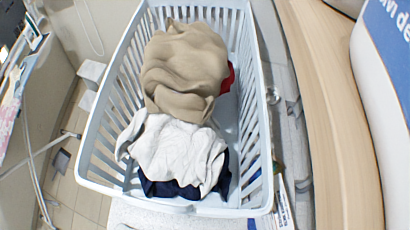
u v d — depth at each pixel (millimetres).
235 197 476
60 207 1178
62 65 1549
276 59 713
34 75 1107
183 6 558
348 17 105
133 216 447
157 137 377
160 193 459
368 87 53
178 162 356
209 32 456
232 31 615
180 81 359
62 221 1120
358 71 61
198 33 404
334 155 54
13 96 664
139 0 1160
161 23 610
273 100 599
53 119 1468
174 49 379
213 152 374
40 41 934
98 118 342
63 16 1195
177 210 212
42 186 1227
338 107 61
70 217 1155
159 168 348
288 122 592
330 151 57
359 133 55
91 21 1283
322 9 102
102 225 1174
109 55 1607
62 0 1061
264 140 307
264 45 672
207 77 373
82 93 1793
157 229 435
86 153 298
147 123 404
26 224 869
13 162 819
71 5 1122
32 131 1123
